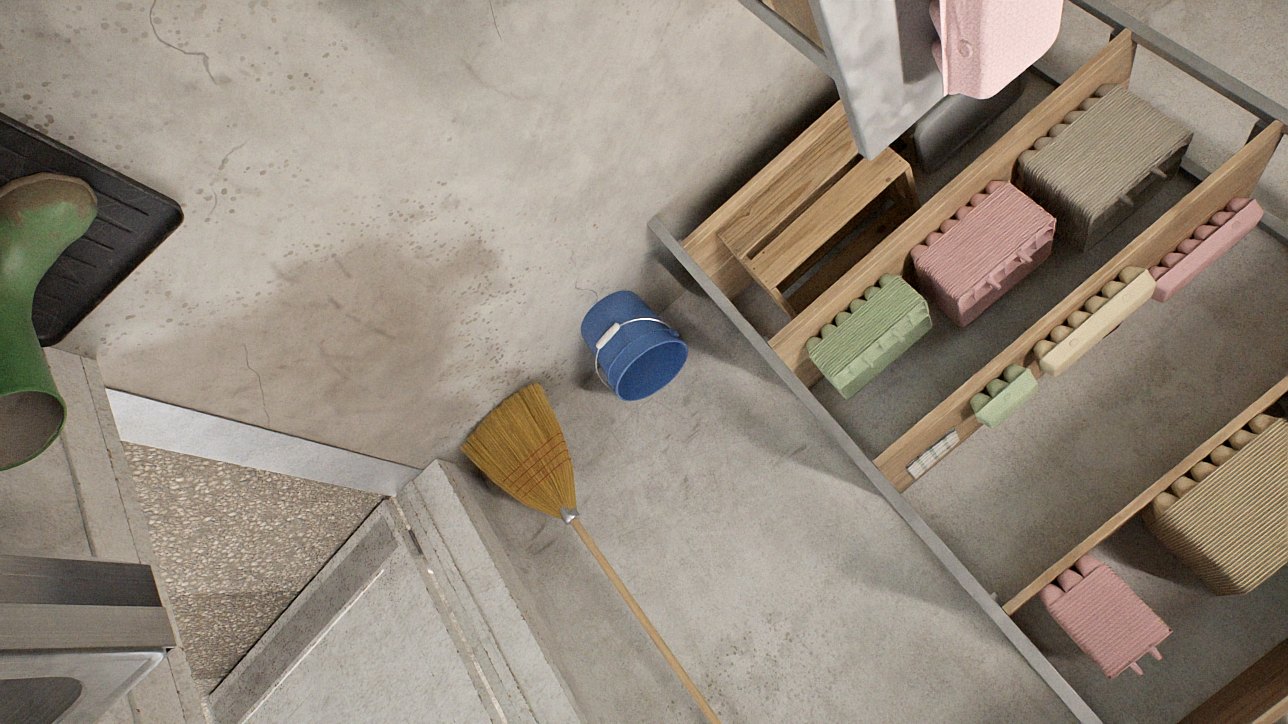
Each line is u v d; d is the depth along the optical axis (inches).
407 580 88.45
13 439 44.87
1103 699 70.26
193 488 74.34
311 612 95.13
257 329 65.51
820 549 83.30
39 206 46.59
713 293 79.17
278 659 96.49
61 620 27.04
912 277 82.66
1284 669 59.15
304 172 57.89
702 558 87.74
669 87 72.66
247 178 55.73
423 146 62.11
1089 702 70.58
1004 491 78.40
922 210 73.63
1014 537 76.83
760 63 77.33
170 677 45.33
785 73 80.49
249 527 83.08
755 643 82.86
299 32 50.77
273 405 72.63
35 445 44.61
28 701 29.64
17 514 45.47
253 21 48.77
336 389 75.84
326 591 94.51
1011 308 83.51
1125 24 71.77
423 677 85.23
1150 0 88.03
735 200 81.53
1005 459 79.26
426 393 84.04
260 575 90.27
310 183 58.80
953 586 77.52
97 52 45.27
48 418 45.04
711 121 79.24
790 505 85.89
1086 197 71.89
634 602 84.23
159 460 69.52
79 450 51.72
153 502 72.69
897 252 76.10
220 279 60.21
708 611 85.71
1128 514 60.07
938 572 78.40
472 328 80.83
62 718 29.05
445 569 88.17
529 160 69.30
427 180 64.62
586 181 75.17
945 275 74.74
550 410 91.54
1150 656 69.94
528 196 72.27
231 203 56.37
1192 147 81.64
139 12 45.05
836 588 81.52
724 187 88.26
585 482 96.01
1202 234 72.29
